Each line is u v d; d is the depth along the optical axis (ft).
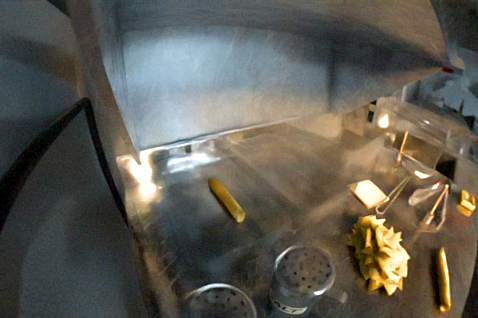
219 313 0.464
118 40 0.726
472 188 1.279
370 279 0.778
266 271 0.930
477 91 5.678
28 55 0.367
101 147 1.333
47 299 0.245
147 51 1.303
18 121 0.345
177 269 0.921
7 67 0.243
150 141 1.629
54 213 0.508
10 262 0.169
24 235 0.276
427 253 0.826
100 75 0.349
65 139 0.785
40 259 0.310
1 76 0.220
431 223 1.041
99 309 0.513
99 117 1.302
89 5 0.174
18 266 0.194
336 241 1.075
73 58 0.953
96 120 1.296
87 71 1.104
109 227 1.218
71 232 0.603
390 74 1.742
